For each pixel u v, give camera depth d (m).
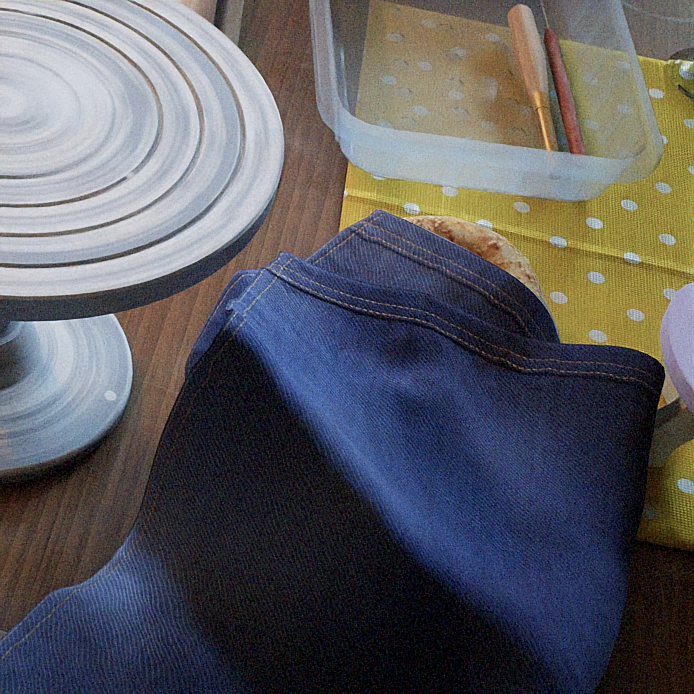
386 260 0.848
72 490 0.768
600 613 0.697
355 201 0.931
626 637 0.743
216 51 0.772
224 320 0.802
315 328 0.802
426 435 0.760
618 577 0.720
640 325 0.886
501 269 0.836
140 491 0.772
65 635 0.678
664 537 0.784
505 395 0.794
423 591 0.670
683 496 0.804
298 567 0.687
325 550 0.682
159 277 0.662
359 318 0.813
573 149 0.970
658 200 0.962
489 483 0.744
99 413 0.790
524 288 0.832
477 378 0.799
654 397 0.789
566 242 0.927
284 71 1.012
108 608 0.691
